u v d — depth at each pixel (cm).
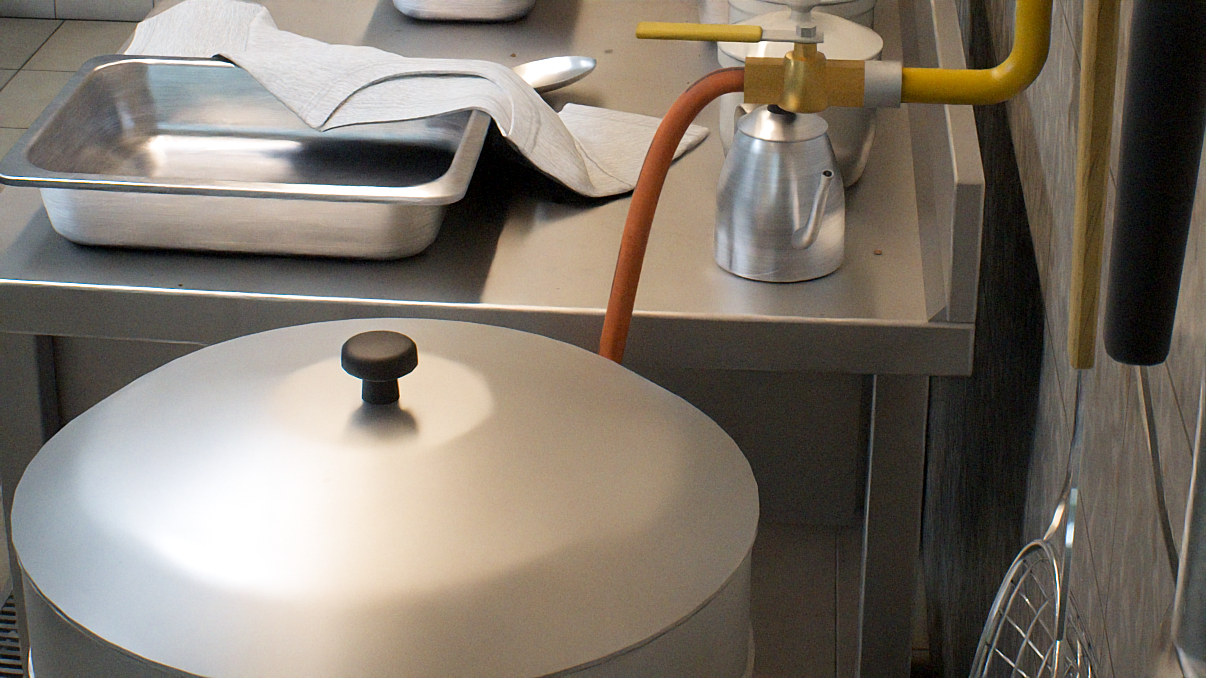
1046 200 165.0
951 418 250.0
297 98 185.2
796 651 231.2
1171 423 106.8
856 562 247.5
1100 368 132.5
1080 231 69.7
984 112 222.5
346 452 119.8
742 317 161.4
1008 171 195.3
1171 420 106.8
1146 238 54.0
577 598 113.8
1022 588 168.7
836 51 179.1
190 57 189.2
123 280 164.6
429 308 162.5
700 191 182.1
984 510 204.0
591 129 192.6
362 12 221.6
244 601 111.5
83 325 164.4
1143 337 54.8
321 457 119.5
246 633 110.5
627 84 204.3
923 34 202.7
